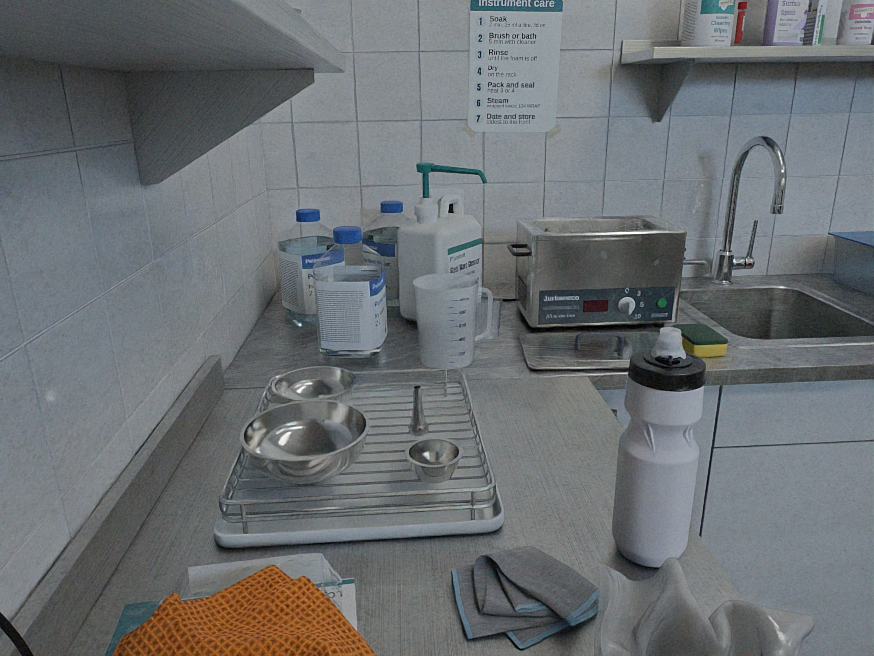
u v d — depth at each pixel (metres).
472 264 1.337
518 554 0.619
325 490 0.763
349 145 1.525
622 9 1.464
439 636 0.556
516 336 1.269
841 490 1.240
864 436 1.204
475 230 1.324
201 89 0.761
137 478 0.701
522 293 1.342
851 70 1.536
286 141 1.513
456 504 0.732
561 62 1.493
